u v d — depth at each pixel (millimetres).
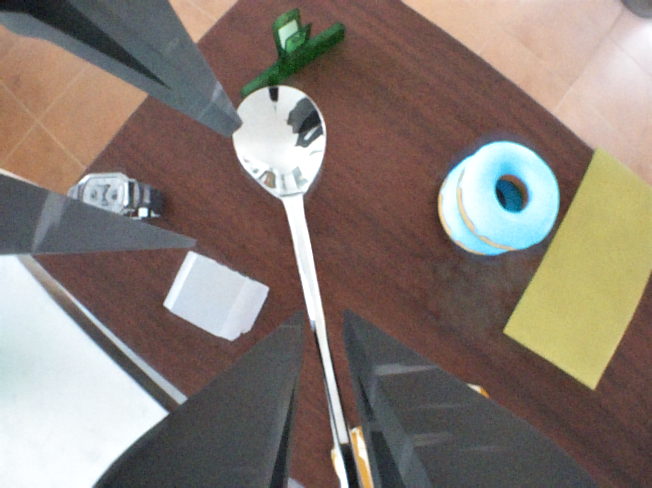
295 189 118
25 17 85
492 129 423
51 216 69
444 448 52
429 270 406
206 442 54
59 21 86
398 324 400
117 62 91
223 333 298
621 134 1329
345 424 90
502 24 1359
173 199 408
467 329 401
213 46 426
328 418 390
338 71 426
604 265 409
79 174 1268
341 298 402
